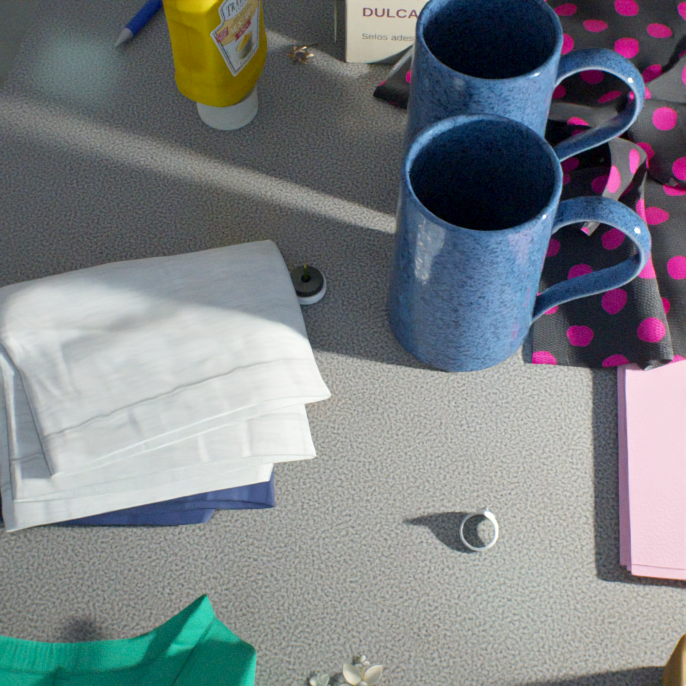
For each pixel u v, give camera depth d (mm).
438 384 639
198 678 528
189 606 553
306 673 552
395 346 653
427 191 614
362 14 735
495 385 639
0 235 695
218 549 586
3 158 728
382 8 730
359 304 668
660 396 627
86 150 732
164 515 592
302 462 613
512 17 640
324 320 662
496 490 605
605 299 656
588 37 726
